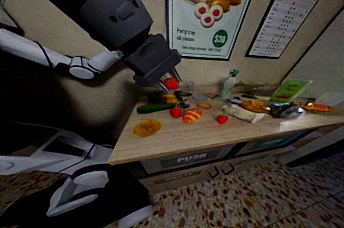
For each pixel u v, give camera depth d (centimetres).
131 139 25.7
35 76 48.1
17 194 68.4
